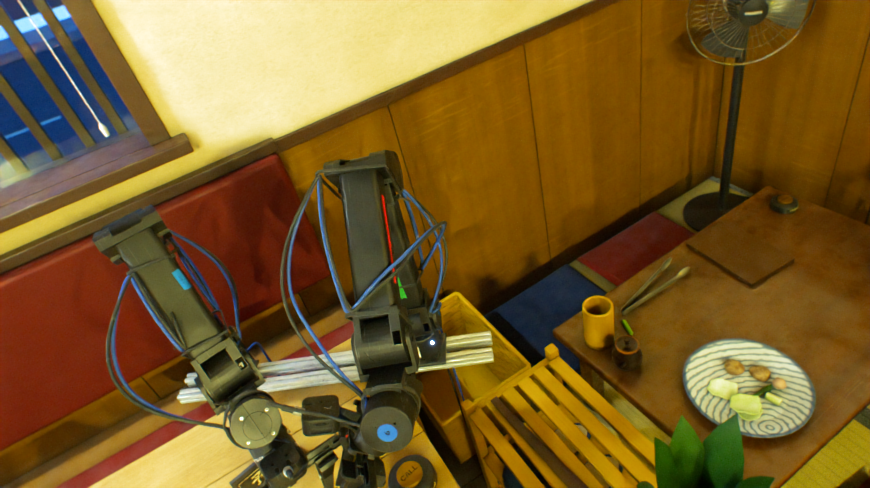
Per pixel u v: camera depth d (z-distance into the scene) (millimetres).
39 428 1314
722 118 2204
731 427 719
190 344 740
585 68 1738
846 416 1144
